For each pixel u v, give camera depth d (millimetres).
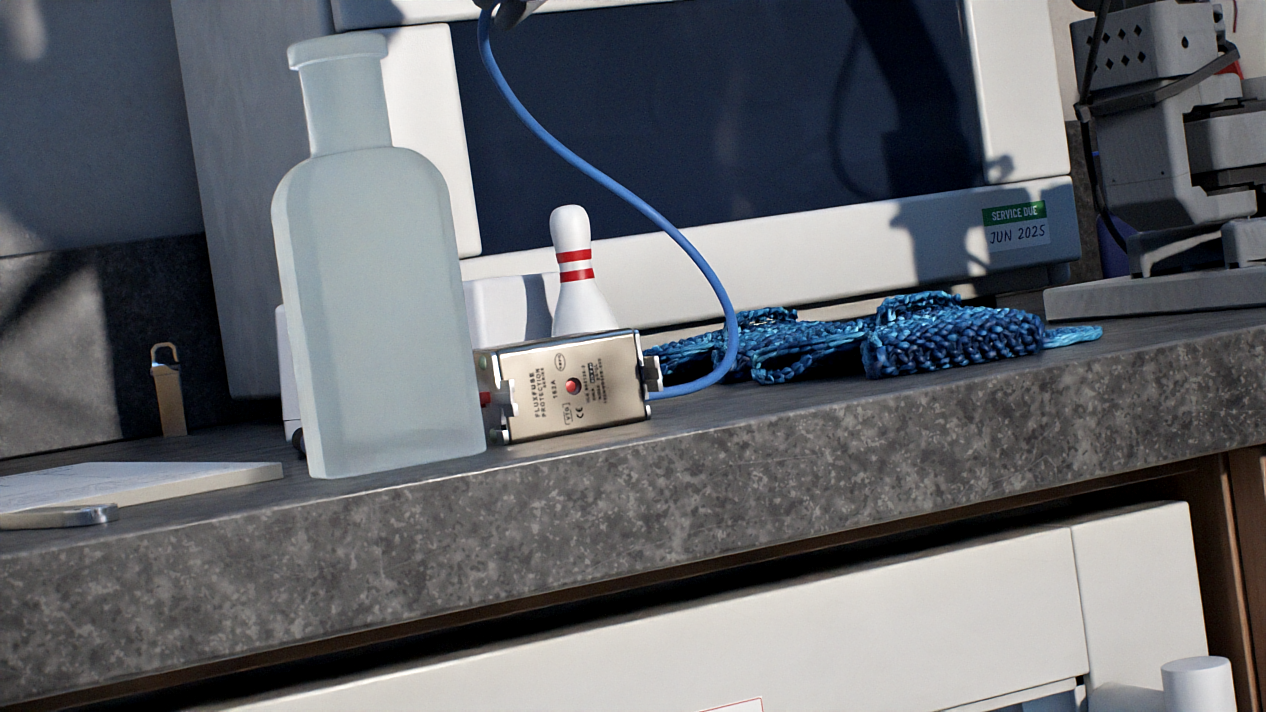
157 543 580
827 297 990
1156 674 771
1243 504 773
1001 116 1030
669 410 738
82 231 1154
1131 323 855
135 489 661
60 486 727
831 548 793
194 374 1157
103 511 606
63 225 1150
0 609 563
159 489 664
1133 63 855
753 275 974
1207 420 721
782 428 657
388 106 907
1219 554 784
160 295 1150
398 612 607
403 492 608
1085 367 702
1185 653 777
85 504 653
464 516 615
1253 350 729
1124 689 749
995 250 1026
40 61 1147
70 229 1151
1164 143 852
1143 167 862
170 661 581
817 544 723
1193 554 779
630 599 738
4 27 1140
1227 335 725
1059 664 755
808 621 716
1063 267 1061
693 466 645
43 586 568
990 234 1025
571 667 682
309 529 597
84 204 1154
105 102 1160
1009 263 1029
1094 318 917
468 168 921
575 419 692
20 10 1143
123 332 1142
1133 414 709
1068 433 699
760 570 781
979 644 742
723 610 703
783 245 981
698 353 890
